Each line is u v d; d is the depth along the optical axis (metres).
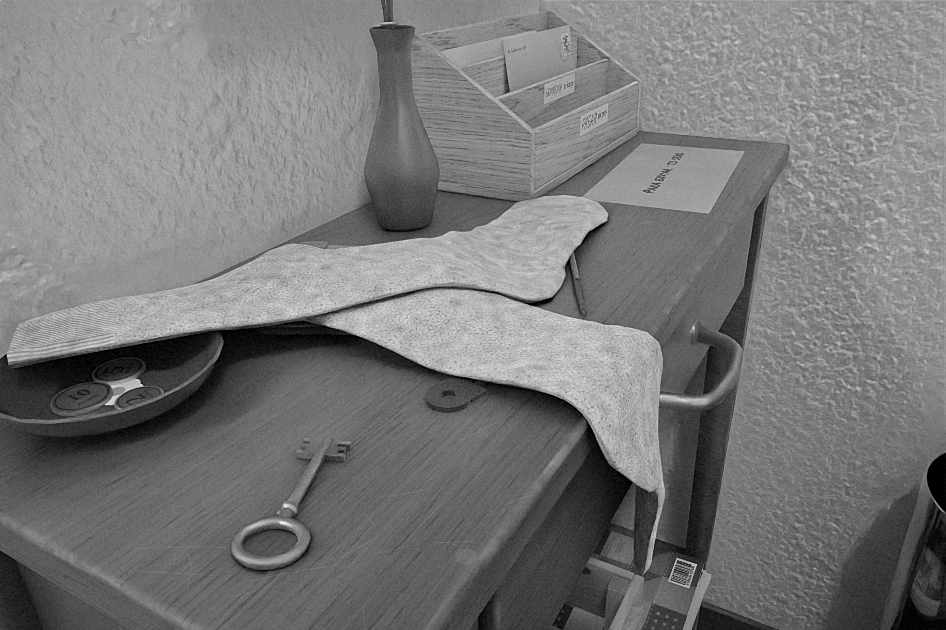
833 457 0.955
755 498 1.037
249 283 0.414
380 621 0.243
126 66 0.452
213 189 0.529
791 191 0.854
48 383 0.372
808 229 0.860
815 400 0.937
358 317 0.398
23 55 0.398
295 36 0.569
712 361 0.900
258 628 0.242
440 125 0.652
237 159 0.543
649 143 0.823
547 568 0.372
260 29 0.538
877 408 0.902
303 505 0.295
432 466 0.315
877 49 0.758
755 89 0.830
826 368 0.914
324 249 0.463
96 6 0.428
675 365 0.553
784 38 0.796
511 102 0.651
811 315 0.898
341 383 0.379
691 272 0.495
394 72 0.536
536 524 0.306
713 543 1.104
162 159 0.487
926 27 0.730
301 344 0.418
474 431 0.338
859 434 0.926
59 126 0.423
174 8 0.473
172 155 0.493
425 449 0.326
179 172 0.501
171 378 0.378
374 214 0.624
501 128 0.623
